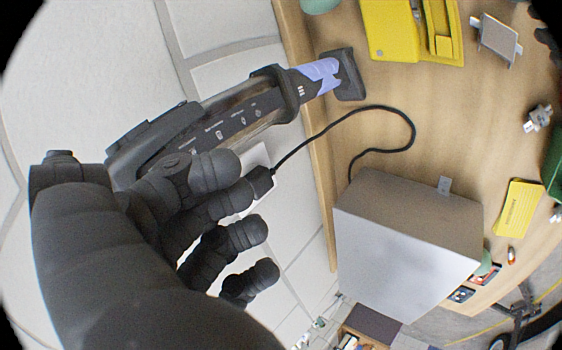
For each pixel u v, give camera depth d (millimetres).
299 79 183
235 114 143
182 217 64
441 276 225
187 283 63
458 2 83
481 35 85
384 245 282
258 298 402
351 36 226
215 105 131
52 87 59
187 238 64
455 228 213
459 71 153
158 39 131
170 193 50
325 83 214
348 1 183
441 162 257
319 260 591
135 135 96
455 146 222
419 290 284
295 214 414
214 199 72
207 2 146
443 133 227
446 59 146
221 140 140
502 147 155
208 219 74
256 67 240
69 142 97
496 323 1033
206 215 72
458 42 118
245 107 148
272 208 353
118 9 76
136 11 94
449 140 226
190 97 190
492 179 192
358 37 221
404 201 282
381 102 274
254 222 84
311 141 355
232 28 188
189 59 170
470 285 321
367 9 136
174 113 111
